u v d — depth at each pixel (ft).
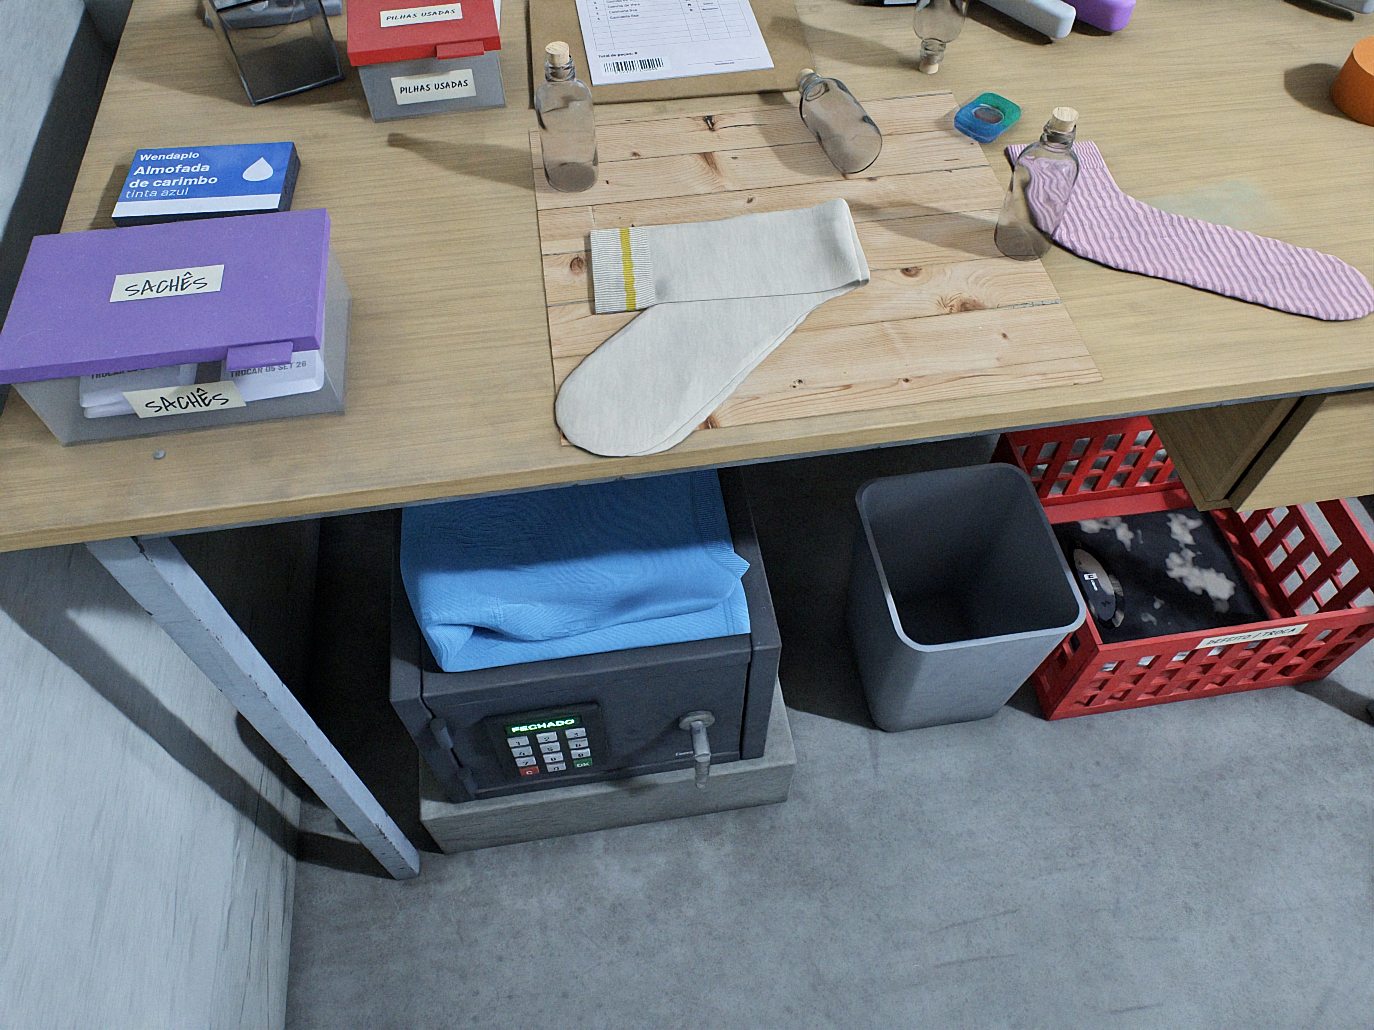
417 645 3.169
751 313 2.098
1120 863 4.219
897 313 2.120
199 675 3.499
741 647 3.164
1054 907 4.117
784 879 4.182
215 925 3.367
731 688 3.388
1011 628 4.417
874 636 4.229
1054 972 3.976
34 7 2.947
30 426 1.945
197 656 2.443
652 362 2.018
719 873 4.196
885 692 4.230
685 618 3.124
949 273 2.191
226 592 3.838
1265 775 4.440
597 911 4.108
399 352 2.059
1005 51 2.702
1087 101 2.569
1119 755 4.493
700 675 3.265
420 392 1.996
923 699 4.203
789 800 4.374
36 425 1.946
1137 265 2.188
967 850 4.250
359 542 5.149
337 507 1.888
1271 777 4.434
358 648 4.800
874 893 4.149
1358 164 2.419
